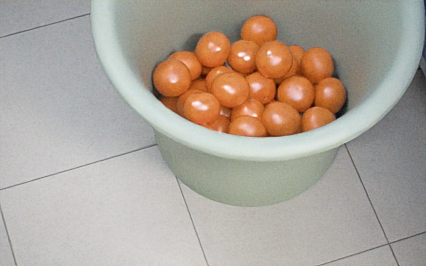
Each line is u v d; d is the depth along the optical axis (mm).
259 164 1832
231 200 1988
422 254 1979
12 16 2189
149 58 1969
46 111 2094
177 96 2003
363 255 1976
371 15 1879
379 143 2079
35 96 2109
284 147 1657
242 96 1947
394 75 1720
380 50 1831
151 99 1694
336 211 2014
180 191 2025
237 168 1854
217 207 2012
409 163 2061
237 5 2069
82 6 2204
